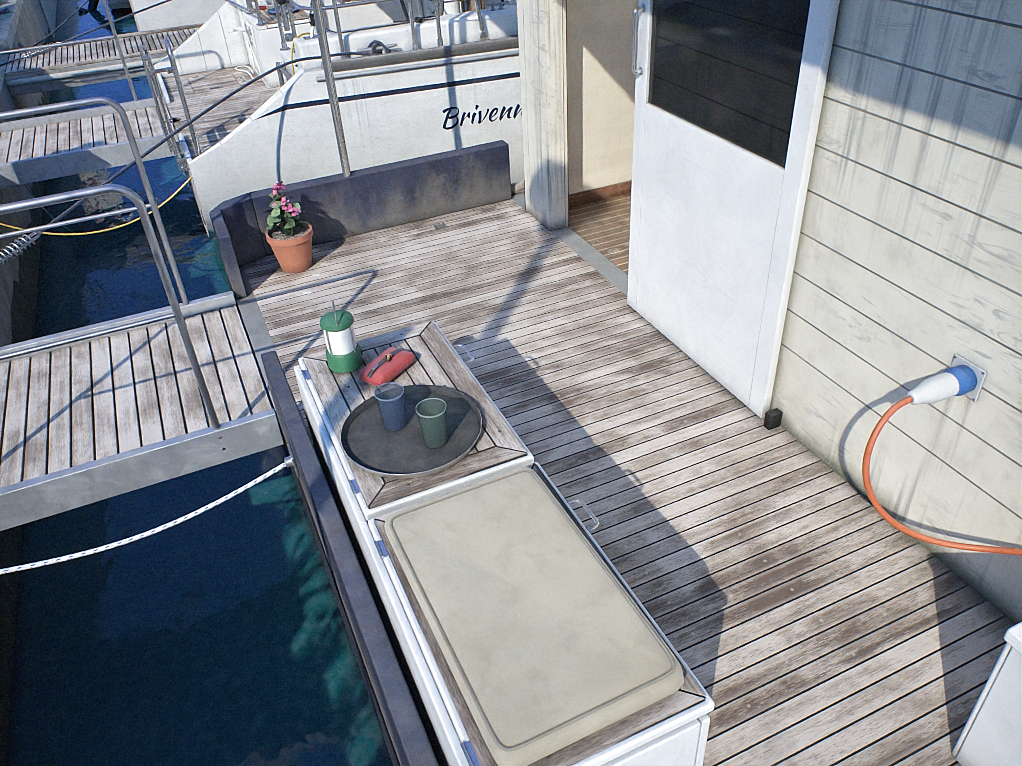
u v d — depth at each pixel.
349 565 1.879
